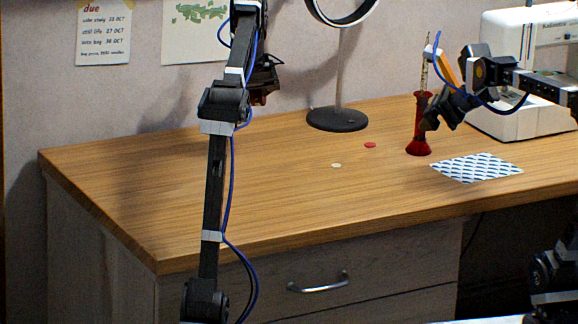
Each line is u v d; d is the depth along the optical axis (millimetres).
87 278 3576
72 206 3593
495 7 4217
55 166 3590
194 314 3019
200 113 3054
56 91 3673
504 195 3565
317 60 3997
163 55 3775
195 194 3476
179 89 3830
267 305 3393
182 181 3539
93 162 3617
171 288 3257
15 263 3773
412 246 3535
